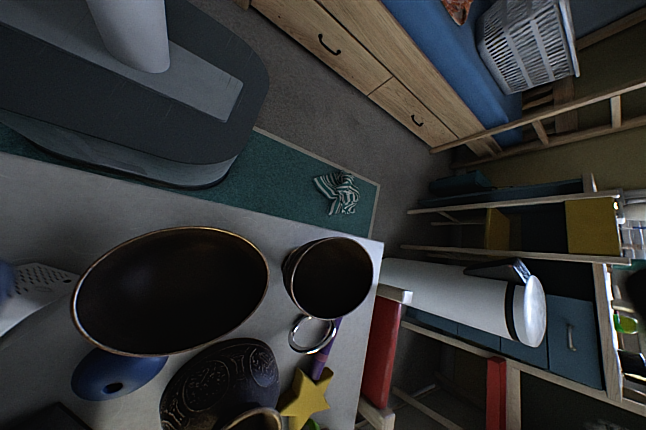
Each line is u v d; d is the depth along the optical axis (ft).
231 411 0.546
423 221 4.739
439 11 2.520
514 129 4.255
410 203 4.494
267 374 0.661
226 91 1.437
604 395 2.267
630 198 3.373
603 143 3.830
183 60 1.301
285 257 0.896
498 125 4.152
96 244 0.580
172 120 1.267
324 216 3.100
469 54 2.994
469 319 2.335
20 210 0.510
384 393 1.059
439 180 4.842
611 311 2.381
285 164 2.797
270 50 2.834
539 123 3.701
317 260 0.908
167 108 1.258
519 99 4.716
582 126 4.141
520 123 3.764
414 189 4.636
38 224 0.524
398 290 1.194
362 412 1.083
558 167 4.213
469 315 2.310
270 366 0.696
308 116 3.110
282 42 2.957
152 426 0.614
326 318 0.675
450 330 3.323
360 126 3.769
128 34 0.956
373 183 3.816
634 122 3.386
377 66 3.185
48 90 0.989
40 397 0.504
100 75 1.099
